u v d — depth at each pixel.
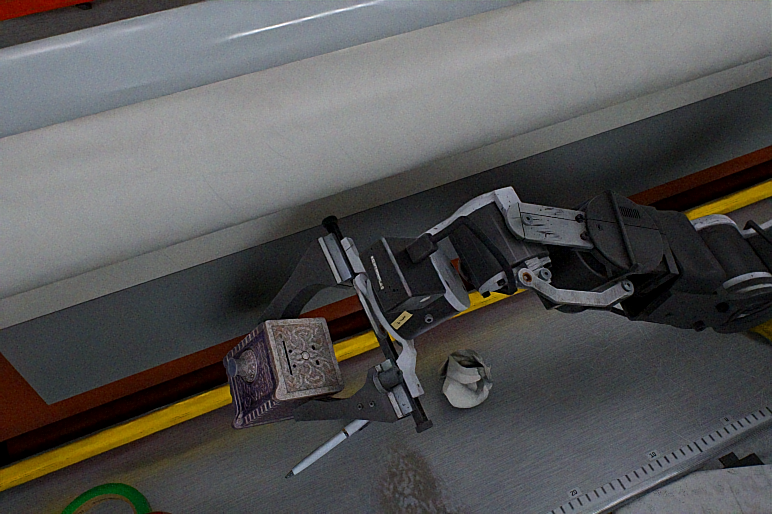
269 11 0.535
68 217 0.318
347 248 0.435
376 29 0.562
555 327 0.713
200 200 0.340
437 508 0.578
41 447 0.663
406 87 0.359
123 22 0.524
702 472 0.995
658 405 0.637
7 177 0.311
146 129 0.328
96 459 0.634
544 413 0.639
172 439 0.645
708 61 0.432
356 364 0.695
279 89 0.347
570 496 0.578
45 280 0.343
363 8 0.553
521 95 0.383
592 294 0.369
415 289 0.327
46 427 0.668
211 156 0.333
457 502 0.581
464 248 0.381
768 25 0.430
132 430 0.600
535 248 0.367
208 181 0.336
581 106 0.415
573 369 0.673
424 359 0.694
